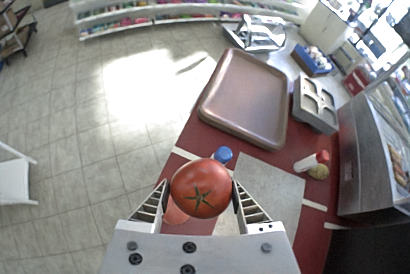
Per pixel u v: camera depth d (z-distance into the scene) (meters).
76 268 0.778
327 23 2.289
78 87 1.419
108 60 1.637
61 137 1.181
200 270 0.070
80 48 1.646
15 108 1.134
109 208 1.063
